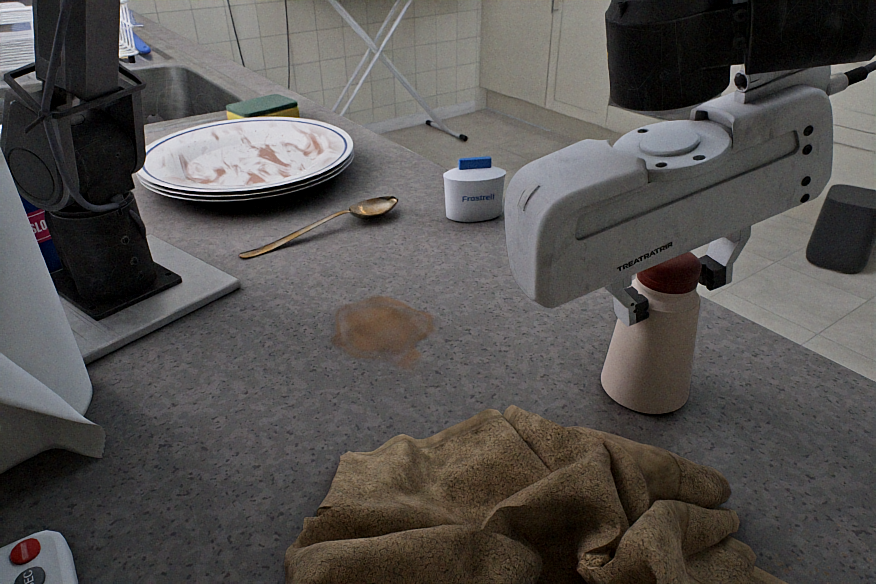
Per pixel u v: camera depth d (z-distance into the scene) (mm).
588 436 369
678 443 421
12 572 326
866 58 288
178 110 1378
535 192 338
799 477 397
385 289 586
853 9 269
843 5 269
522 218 345
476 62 3982
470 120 3966
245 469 405
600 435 370
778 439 424
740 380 474
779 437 425
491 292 580
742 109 352
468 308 558
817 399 457
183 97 1364
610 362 454
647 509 323
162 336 527
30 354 394
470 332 528
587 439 368
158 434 432
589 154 351
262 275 609
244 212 729
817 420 439
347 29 3390
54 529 369
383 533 332
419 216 717
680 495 341
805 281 2318
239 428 436
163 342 520
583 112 3432
